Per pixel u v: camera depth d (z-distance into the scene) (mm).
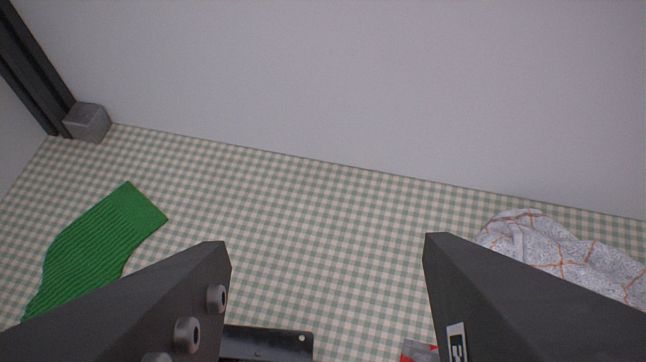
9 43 539
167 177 620
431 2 396
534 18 383
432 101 484
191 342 83
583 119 450
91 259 558
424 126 516
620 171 491
